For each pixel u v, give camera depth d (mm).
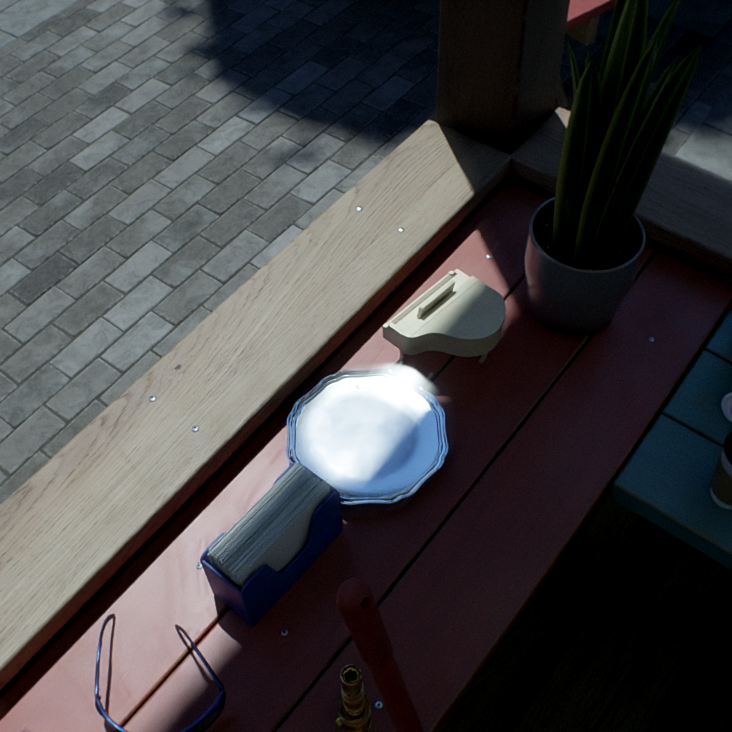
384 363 1165
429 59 3187
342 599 641
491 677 1863
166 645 958
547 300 1125
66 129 3076
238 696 920
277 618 968
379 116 3009
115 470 1034
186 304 2546
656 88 886
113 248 2703
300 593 984
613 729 1781
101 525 992
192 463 1033
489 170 1301
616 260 1083
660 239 1232
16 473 2244
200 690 926
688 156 2799
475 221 1310
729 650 1857
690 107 2953
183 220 2757
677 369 1130
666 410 1094
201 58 3281
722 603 1762
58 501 1014
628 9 828
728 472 952
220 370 1111
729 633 1817
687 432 1073
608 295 1089
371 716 899
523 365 1149
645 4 815
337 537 1021
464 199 1267
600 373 1134
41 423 2331
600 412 1099
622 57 876
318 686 921
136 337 2485
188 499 1083
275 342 1132
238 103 3098
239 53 3283
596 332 1174
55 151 3008
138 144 2997
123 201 2830
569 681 1846
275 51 3275
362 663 933
